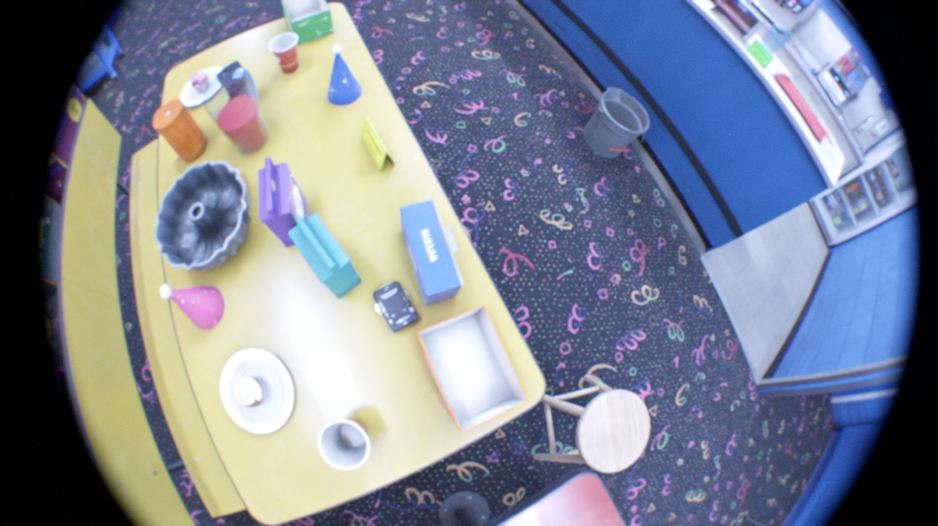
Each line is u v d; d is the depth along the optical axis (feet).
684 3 3.941
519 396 2.006
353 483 1.793
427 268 1.998
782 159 3.750
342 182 2.461
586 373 4.800
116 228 3.841
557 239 5.442
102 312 1.766
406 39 6.406
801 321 5.925
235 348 1.907
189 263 1.928
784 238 7.026
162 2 5.899
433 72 6.176
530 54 6.943
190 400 2.383
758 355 5.581
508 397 2.172
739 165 4.564
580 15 6.054
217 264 1.914
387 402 2.027
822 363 4.029
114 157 2.406
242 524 3.004
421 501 3.767
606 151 6.061
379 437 1.938
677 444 4.650
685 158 5.578
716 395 5.086
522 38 7.121
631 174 6.281
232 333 1.934
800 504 4.325
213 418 1.699
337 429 1.833
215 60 2.633
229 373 1.811
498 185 5.559
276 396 1.874
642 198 6.135
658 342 5.200
